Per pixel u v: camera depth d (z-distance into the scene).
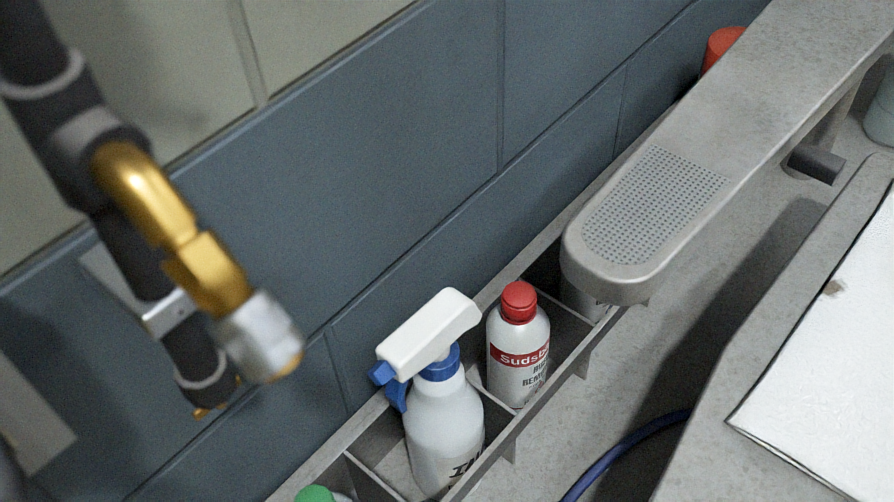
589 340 0.693
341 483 0.685
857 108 1.015
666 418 0.733
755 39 0.656
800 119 0.589
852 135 0.982
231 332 0.268
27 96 0.253
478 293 0.739
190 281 0.267
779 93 0.609
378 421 0.659
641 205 0.539
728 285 0.841
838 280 0.646
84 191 0.266
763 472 0.549
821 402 0.571
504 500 0.699
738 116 0.594
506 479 0.712
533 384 0.705
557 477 0.711
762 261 0.860
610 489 0.701
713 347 0.792
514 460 0.716
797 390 0.579
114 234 0.311
